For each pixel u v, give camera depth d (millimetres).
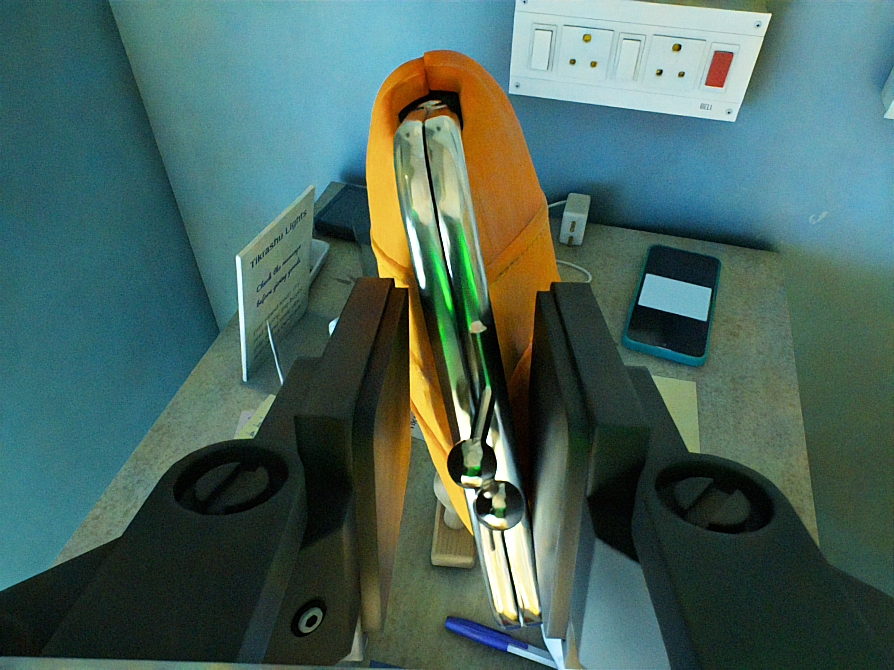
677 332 617
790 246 731
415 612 442
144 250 884
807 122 637
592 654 64
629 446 61
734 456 532
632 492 63
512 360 95
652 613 56
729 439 543
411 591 452
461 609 444
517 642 417
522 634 433
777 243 733
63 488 823
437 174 76
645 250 718
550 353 78
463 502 107
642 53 591
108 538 477
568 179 745
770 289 675
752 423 555
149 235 888
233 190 888
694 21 564
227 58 753
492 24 651
